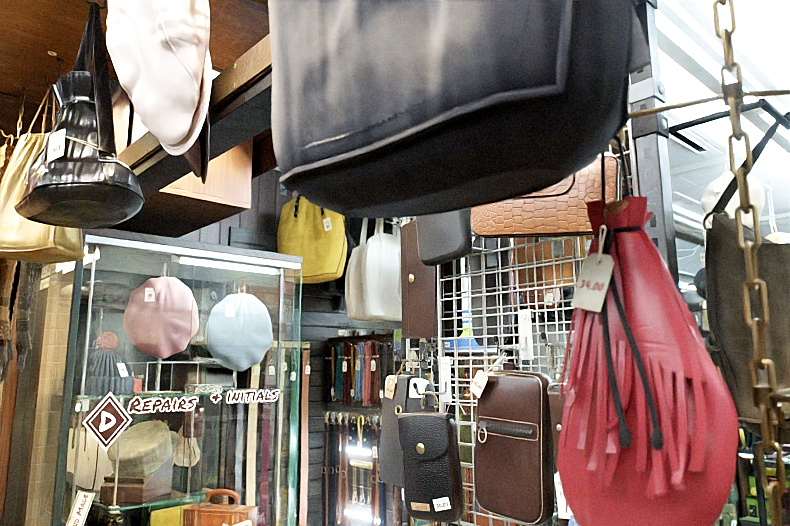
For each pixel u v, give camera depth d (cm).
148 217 205.4
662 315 34.3
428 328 88.6
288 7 36.8
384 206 37.6
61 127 106.0
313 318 306.0
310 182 36.1
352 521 278.9
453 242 78.2
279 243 275.2
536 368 390.8
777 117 61.4
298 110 35.6
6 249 140.9
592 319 37.6
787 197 368.0
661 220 61.6
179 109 74.6
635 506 34.8
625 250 36.6
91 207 105.3
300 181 37.0
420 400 86.7
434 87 27.7
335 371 296.8
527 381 66.5
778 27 183.5
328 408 302.3
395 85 29.5
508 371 69.4
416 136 28.6
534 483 64.3
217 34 146.7
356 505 278.2
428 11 29.2
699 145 271.1
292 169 36.1
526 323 73.3
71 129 105.8
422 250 82.1
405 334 93.9
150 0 71.7
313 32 34.9
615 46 27.5
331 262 265.9
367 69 30.9
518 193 34.4
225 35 147.2
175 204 189.3
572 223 65.6
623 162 38.8
